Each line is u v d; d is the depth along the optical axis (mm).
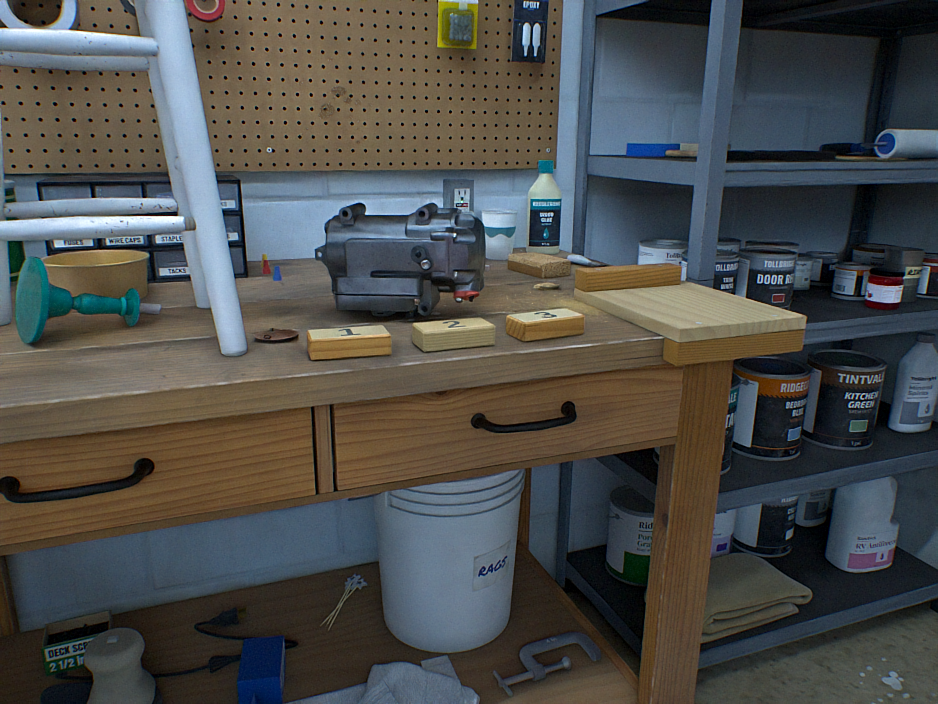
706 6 1552
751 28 1681
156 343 872
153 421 724
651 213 1750
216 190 788
